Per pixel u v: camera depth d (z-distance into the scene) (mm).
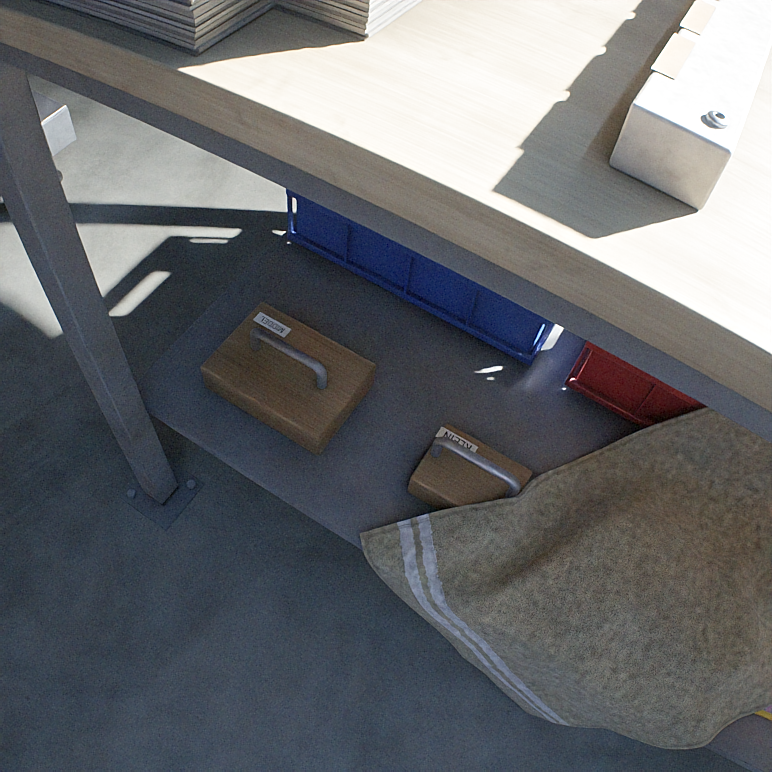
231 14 276
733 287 225
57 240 580
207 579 999
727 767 885
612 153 248
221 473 1092
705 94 237
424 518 784
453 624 784
